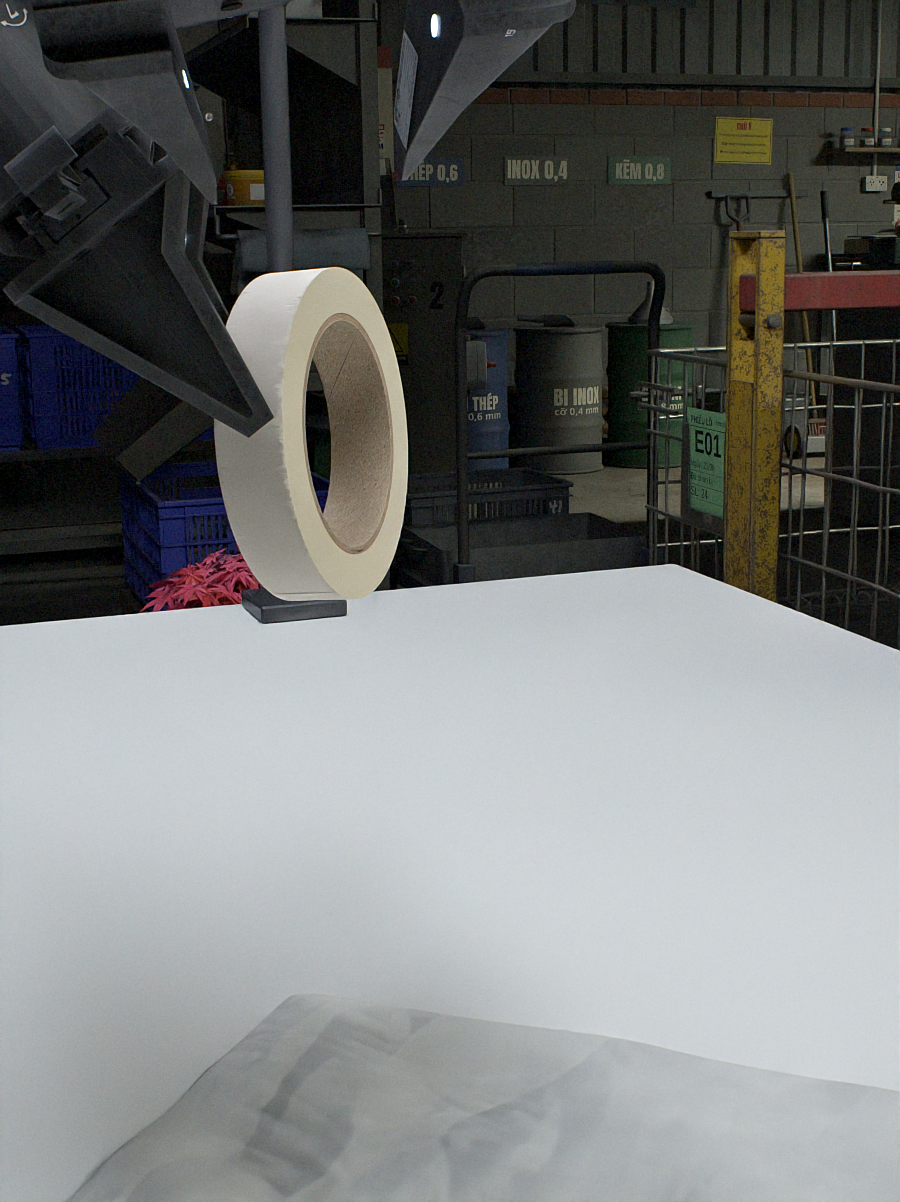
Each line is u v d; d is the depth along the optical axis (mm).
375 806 750
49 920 630
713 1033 533
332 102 3620
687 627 1074
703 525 1977
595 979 573
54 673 988
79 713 904
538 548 3773
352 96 3467
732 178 7772
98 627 1103
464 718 883
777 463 1765
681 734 848
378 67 6989
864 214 8035
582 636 1056
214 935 614
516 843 702
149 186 457
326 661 1005
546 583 1215
